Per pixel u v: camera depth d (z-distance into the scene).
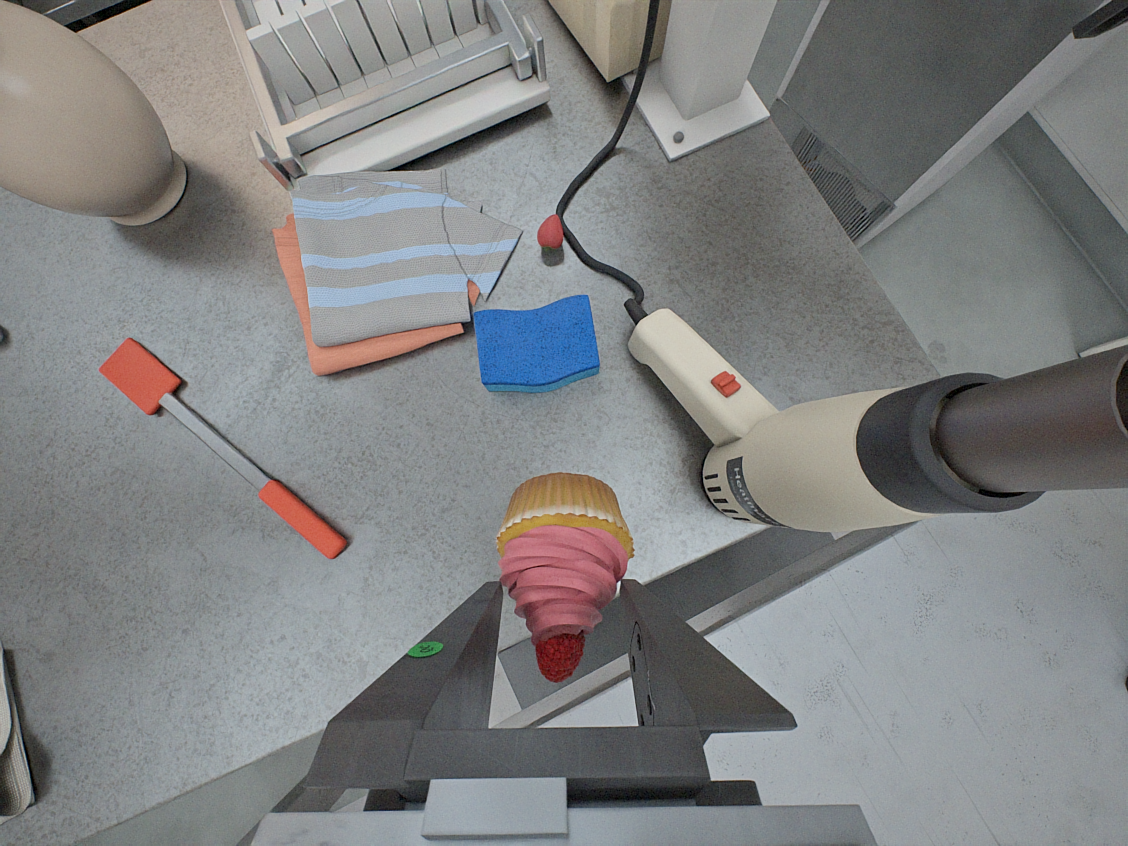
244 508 0.339
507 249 0.361
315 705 0.309
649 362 0.309
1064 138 1.191
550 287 0.357
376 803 0.080
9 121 0.283
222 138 0.405
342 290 0.346
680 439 0.328
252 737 0.308
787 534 0.858
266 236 0.383
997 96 0.777
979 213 1.293
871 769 0.289
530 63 0.358
